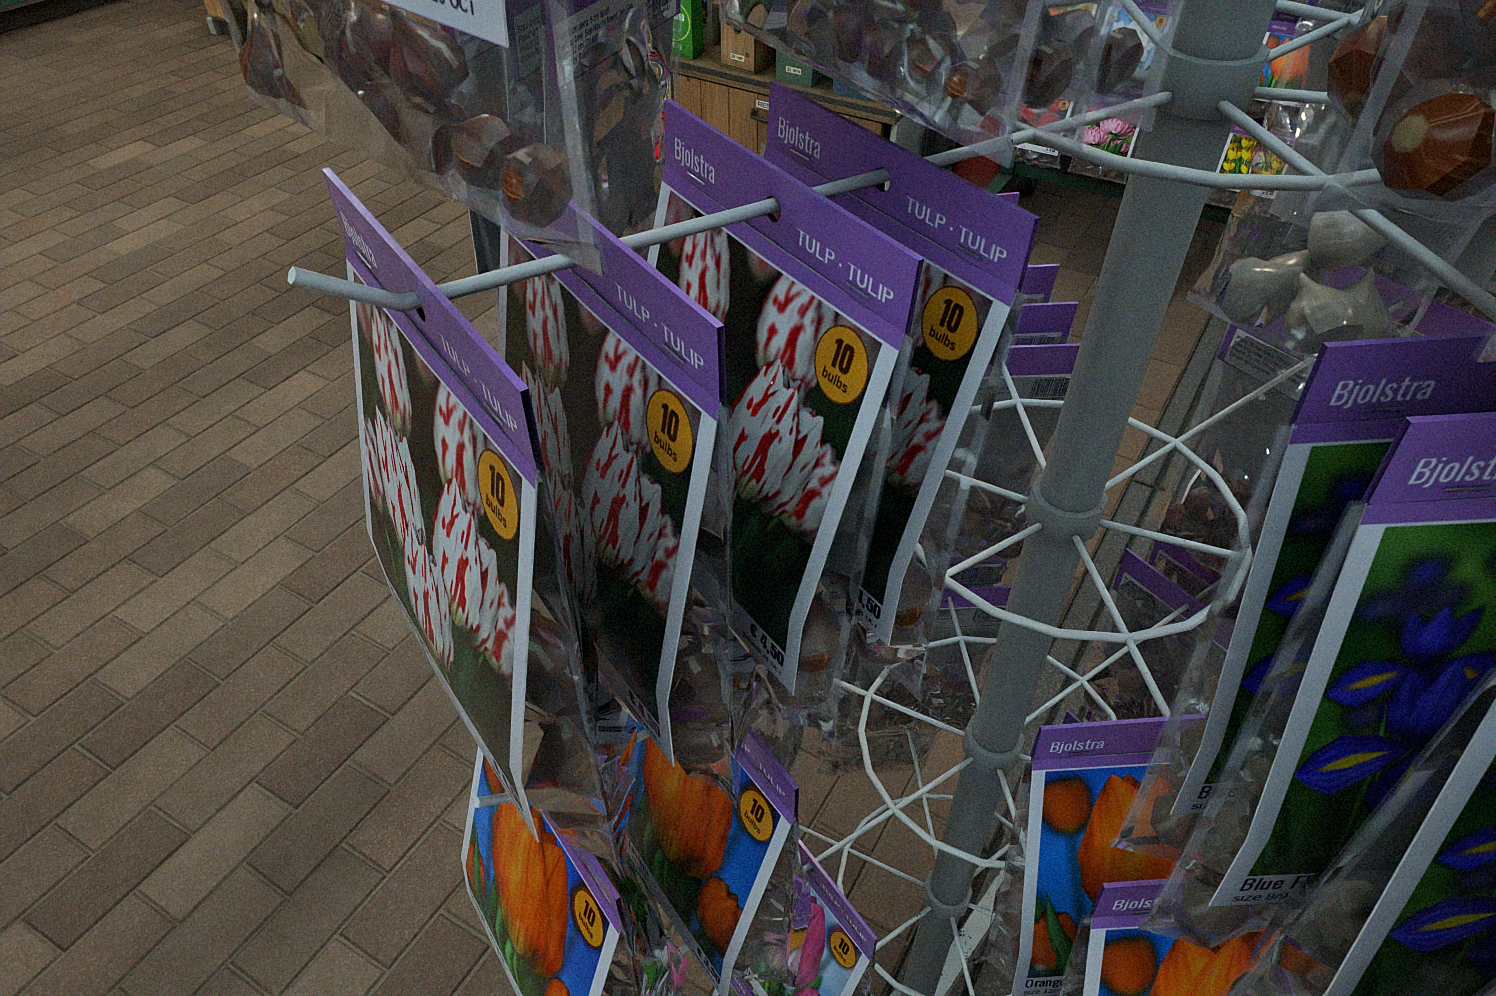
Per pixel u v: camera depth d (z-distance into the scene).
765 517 0.398
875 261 0.323
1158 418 2.395
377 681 1.832
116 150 3.395
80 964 1.477
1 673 1.848
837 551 0.449
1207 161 0.477
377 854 1.592
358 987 1.449
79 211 3.096
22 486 2.207
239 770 1.701
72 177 3.250
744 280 0.381
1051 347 0.761
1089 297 2.781
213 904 1.537
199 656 1.874
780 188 0.351
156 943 1.498
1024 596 0.698
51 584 2.005
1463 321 0.770
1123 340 0.545
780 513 0.390
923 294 0.379
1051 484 0.631
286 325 2.662
